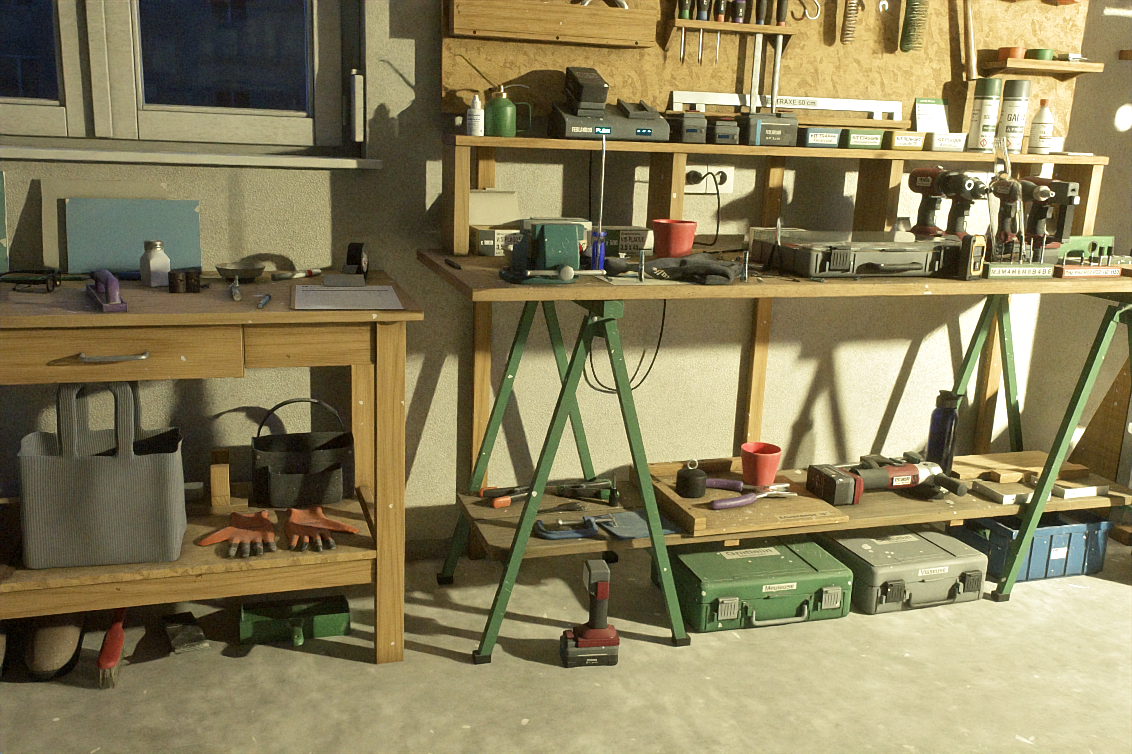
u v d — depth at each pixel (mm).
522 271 2116
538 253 2030
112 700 2120
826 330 3060
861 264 2350
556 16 2498
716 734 2081
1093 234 3271
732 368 2994
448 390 2749
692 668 2330
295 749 1978
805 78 2799
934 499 2737
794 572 2551
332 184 2535
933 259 2409
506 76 2555
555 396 2846
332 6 2518
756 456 2696
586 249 2385
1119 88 3171
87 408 2192
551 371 2825
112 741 1985
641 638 2455
